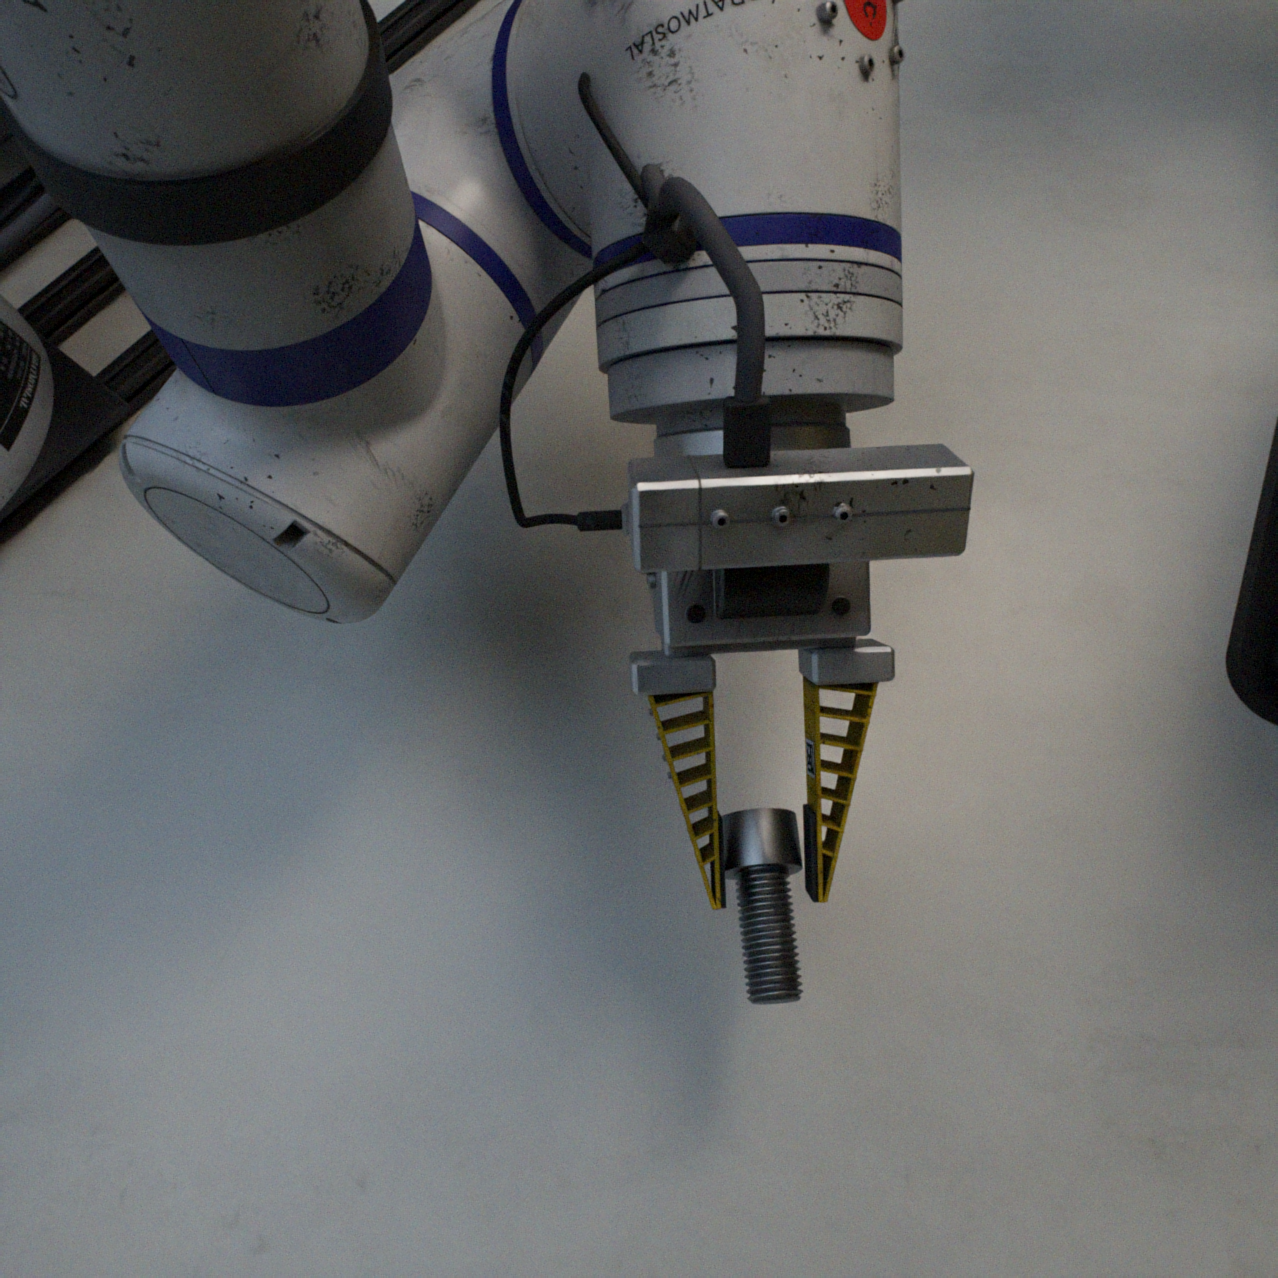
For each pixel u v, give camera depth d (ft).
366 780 1.653
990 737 1.629
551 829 1.608
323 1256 1.399
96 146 0.765
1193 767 1.594
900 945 1.515
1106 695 1.645
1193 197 2.026
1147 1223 1.365
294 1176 1.438
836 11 0.973
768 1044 1.472
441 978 1.530
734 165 0.986
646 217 0.989
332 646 1.747
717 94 0.980
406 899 1.577
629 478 0.940
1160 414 1.840
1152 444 1.817
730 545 0.931
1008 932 1.514
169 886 1.604
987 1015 1.473
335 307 0.955
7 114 0.819
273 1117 1.469
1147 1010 1.465
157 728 1.706
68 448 1.825
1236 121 2.097
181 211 0.806
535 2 1.135
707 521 0.920
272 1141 1.457
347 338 0.993
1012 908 1.527
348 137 0.838
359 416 1.089
